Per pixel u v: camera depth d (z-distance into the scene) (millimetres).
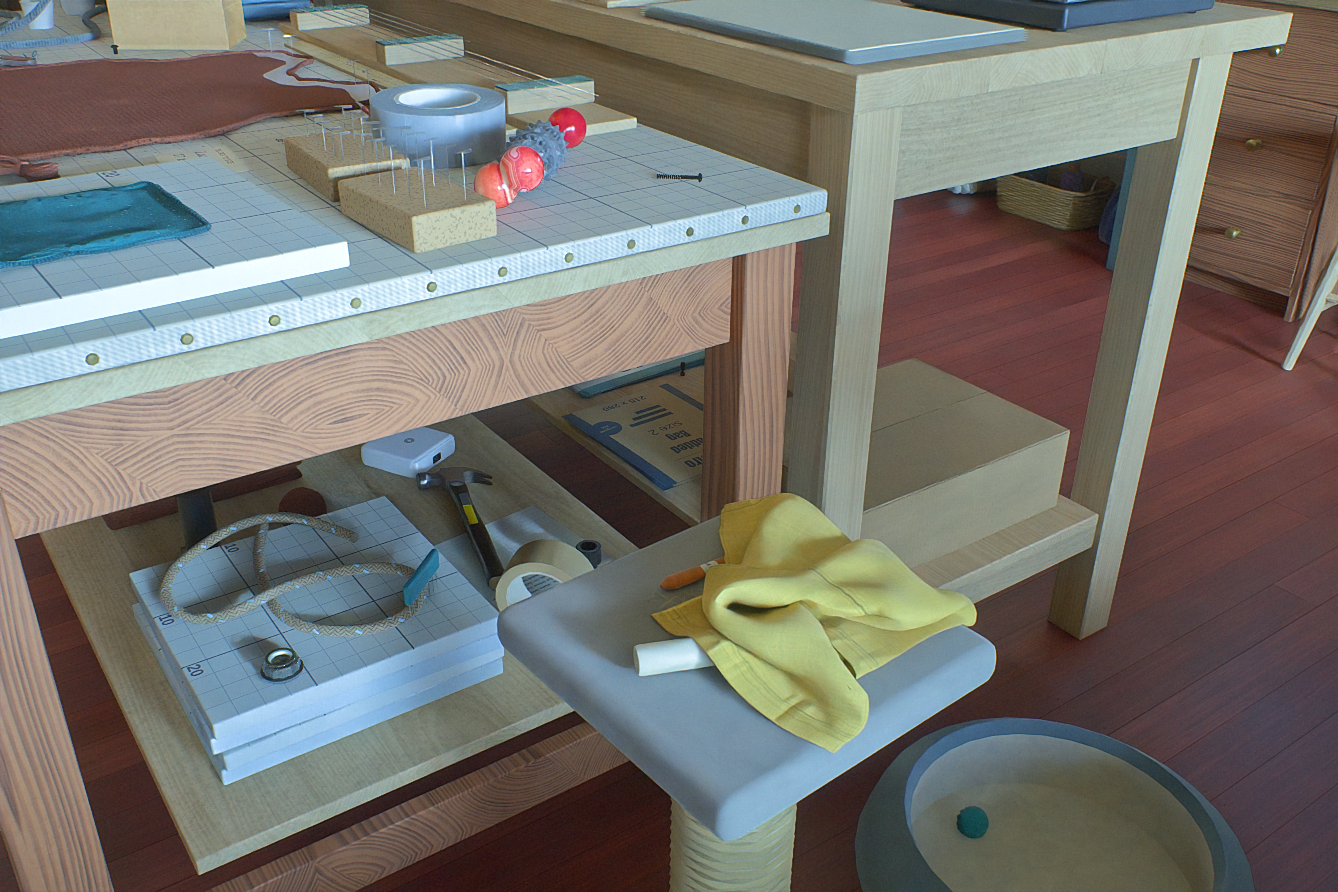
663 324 1094
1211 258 3107
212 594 1297
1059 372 2700
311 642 1225
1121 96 1392
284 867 1093
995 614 1889
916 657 833
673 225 1023
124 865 1426
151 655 1331
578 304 1031
